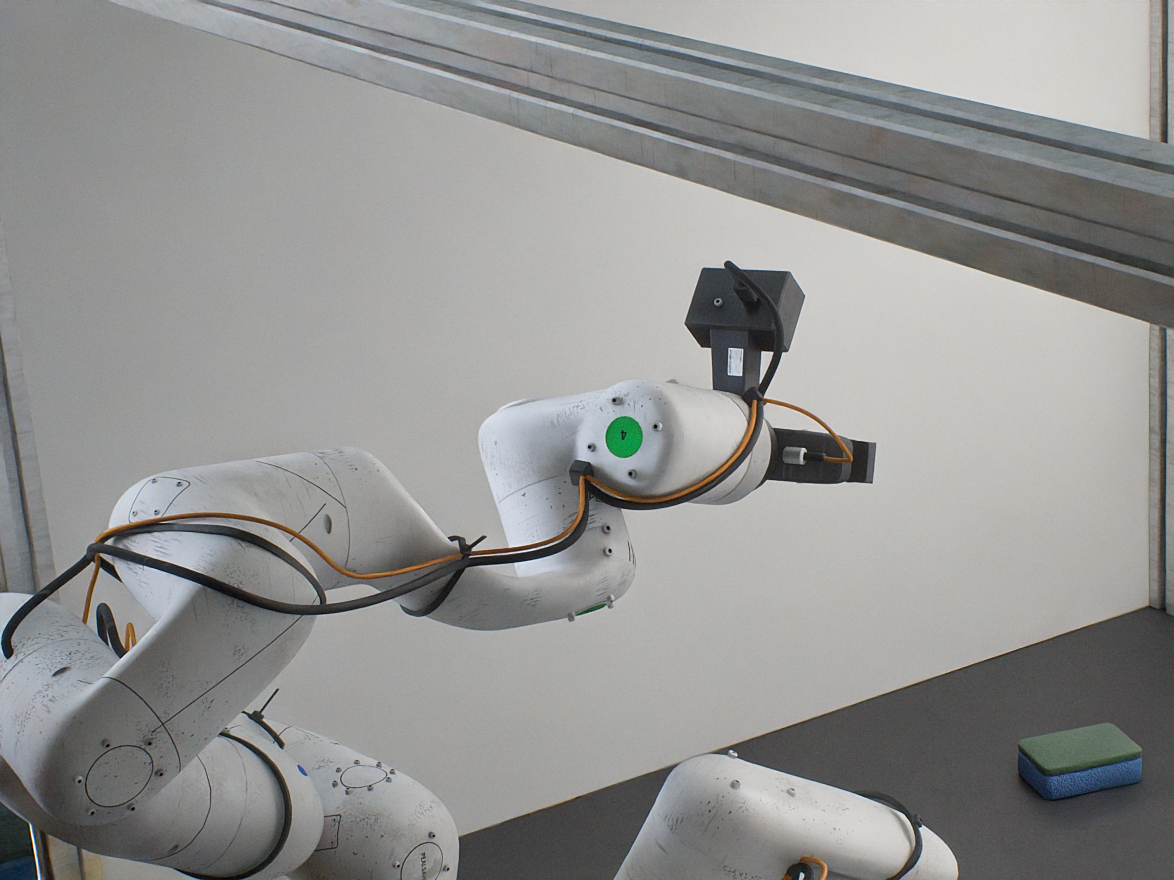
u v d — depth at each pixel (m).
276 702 2.095
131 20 1.882
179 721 1.372
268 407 2.022
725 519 2.285
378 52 1.110
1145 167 0.728
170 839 1.493
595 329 2.161
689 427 1.537
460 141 2.048
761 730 2.370
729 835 1.393
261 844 1.536
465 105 1.043
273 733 1.675
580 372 2.164
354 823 1.600
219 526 1.384
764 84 0.861
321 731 2.125
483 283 2.093
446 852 1.624
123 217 1.918
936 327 2.353
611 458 1.544
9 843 3.303
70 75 1.869
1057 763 2.206
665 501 1.556
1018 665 2.477
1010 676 2.454
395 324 2.061
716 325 1.658
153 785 1.384
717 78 0.876
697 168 0.895
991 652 2.495
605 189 2.130
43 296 1.902
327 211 2.004
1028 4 2.310
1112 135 0.752
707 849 1.397
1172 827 2.149
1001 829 2.167
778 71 0.883
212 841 1.512
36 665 1.386
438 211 2.054
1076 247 0.730
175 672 1.360
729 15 2.148
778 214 2.228
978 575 2.460
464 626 1.546
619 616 2.252
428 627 2.152
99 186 1.902
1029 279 0.746
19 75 1.849
